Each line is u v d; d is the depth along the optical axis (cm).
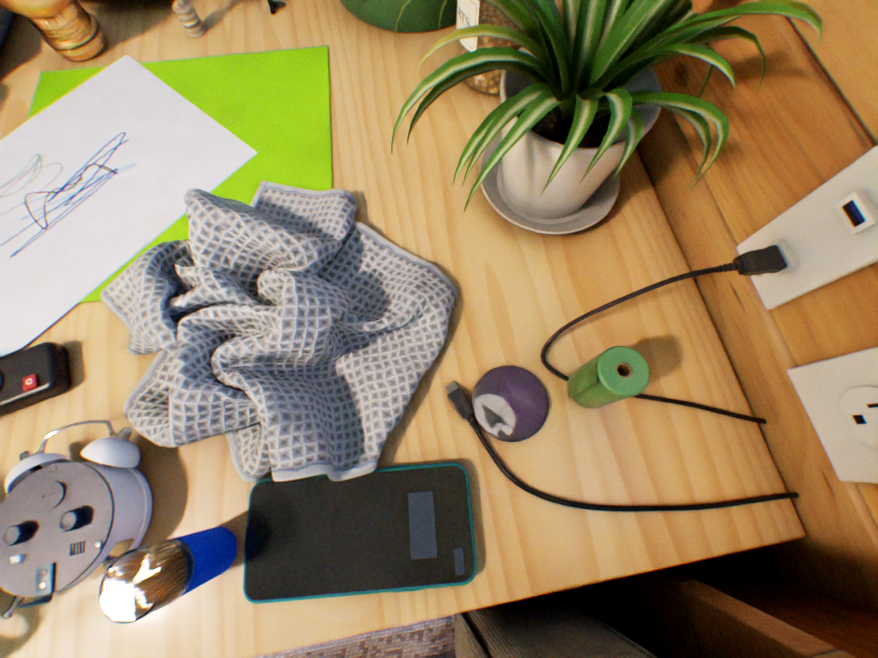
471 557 24.2
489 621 27.7
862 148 18.9
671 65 30.0
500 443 27.4
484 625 27.6
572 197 29.2
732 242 27.6
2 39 40.1
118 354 29.8
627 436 27.5
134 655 23.7
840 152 19.8
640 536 25.5
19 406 27.9
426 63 39.4
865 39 18.0
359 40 40.5
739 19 23.9
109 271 31.9
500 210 31.8
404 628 36.2
